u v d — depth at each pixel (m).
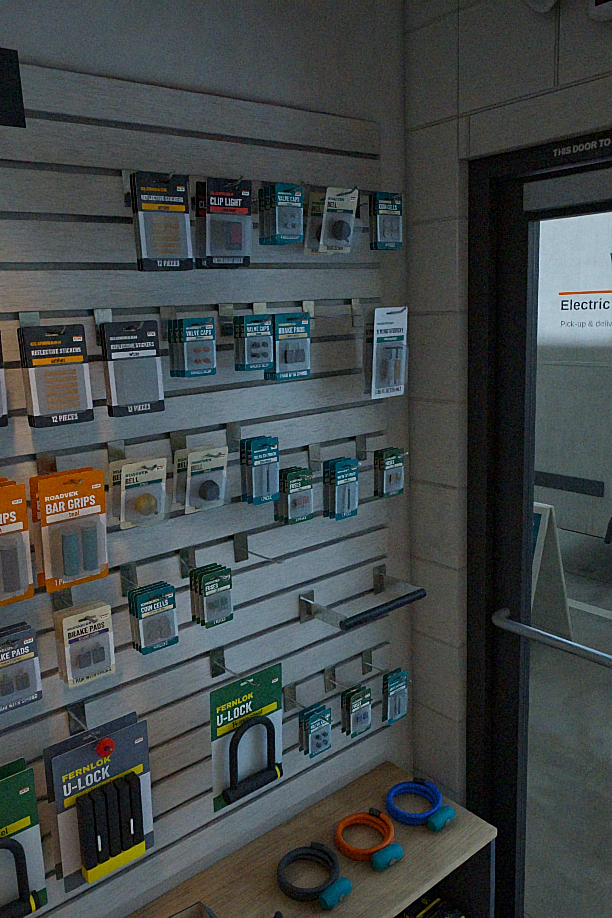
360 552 1.717
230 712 1.403
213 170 1.337
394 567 1.831
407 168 1.667
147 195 1.151
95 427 1.259
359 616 1.544
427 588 1.838
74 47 1.171
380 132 1.608
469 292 1.633
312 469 1.583
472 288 1.625
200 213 1.261
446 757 1.886
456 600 1.769
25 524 1.105
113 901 1.412
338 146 1.513
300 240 1.359
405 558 1.853
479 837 1.627
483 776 1.843
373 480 1.611
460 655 1.805
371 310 1.534
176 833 1.486
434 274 1.657
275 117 1.406
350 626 1.524
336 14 1.489
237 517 1.477
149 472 1.222
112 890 1.407
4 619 1.204
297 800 1.695
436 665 1.859
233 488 1.461
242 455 1.385
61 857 1.227
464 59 1.504
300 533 1.590
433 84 1.574
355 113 1.556
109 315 1.245
